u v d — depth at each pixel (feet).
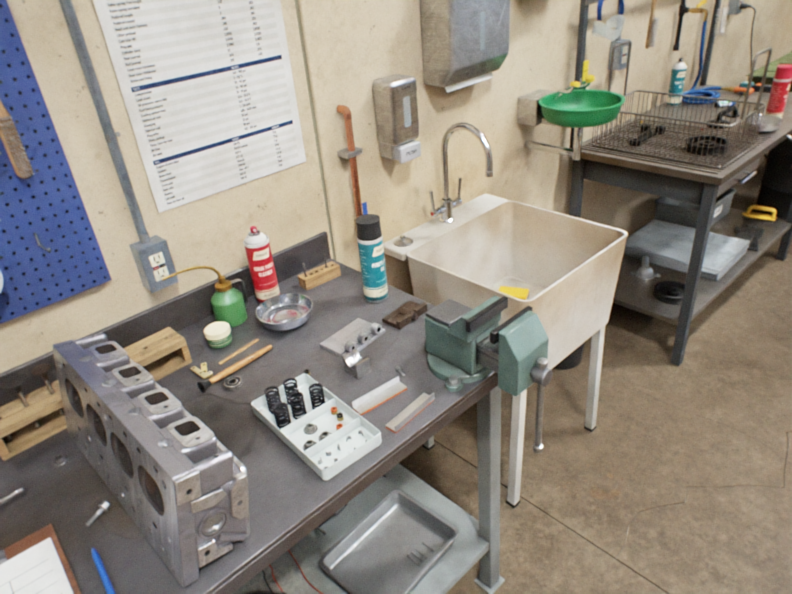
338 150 6.004
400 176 6.717
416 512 6.132
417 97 6.505
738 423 7.889
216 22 4.760
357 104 5.981
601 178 8.682
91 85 4.251
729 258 9.638
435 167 7.064
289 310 5.367
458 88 6.500
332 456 3.877
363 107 6.044
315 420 4.176
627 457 7.543
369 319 5.216
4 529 3.610
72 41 4.148
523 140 8.086
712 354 9.111
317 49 5.470
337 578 5.460
